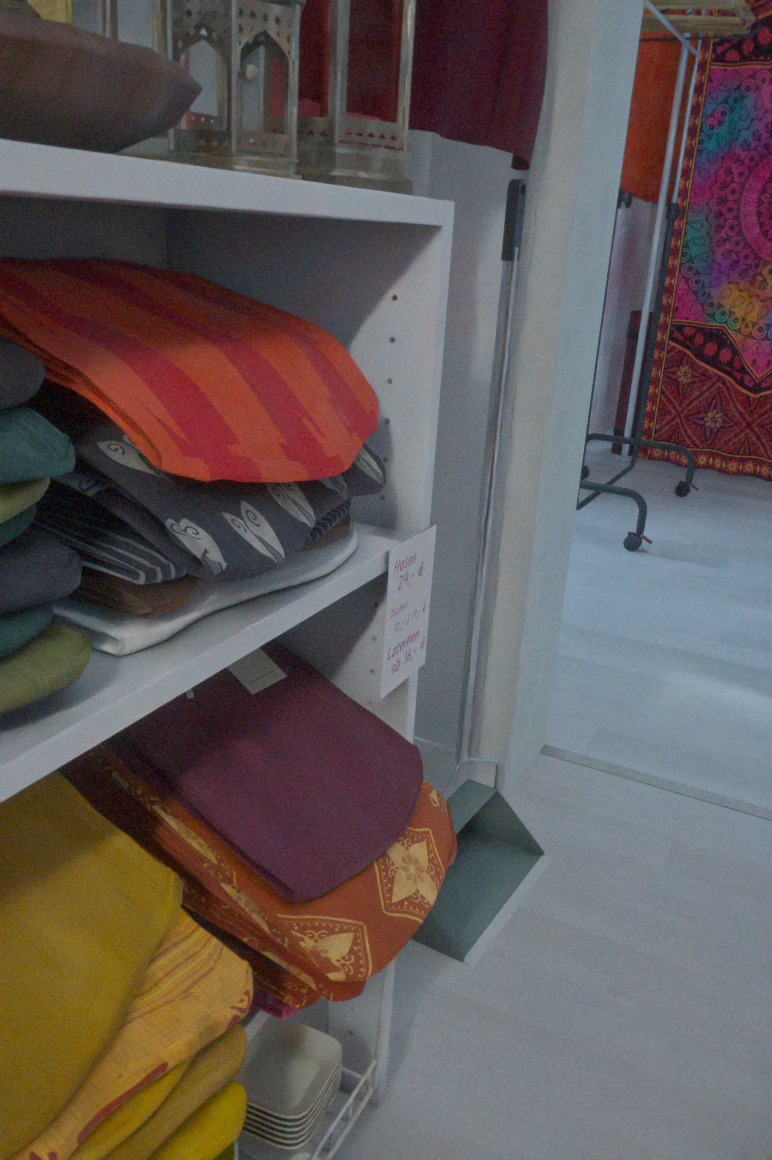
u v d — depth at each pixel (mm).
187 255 812
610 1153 977
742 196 3631
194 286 712
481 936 1262
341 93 610
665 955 1255
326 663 870
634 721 1865
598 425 4274
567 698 1940
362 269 744
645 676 2062
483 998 1164
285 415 602
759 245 3658
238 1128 598
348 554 705
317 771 733
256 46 572
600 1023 1138
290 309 782
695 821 1552
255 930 681
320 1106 782
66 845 584
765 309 3696
